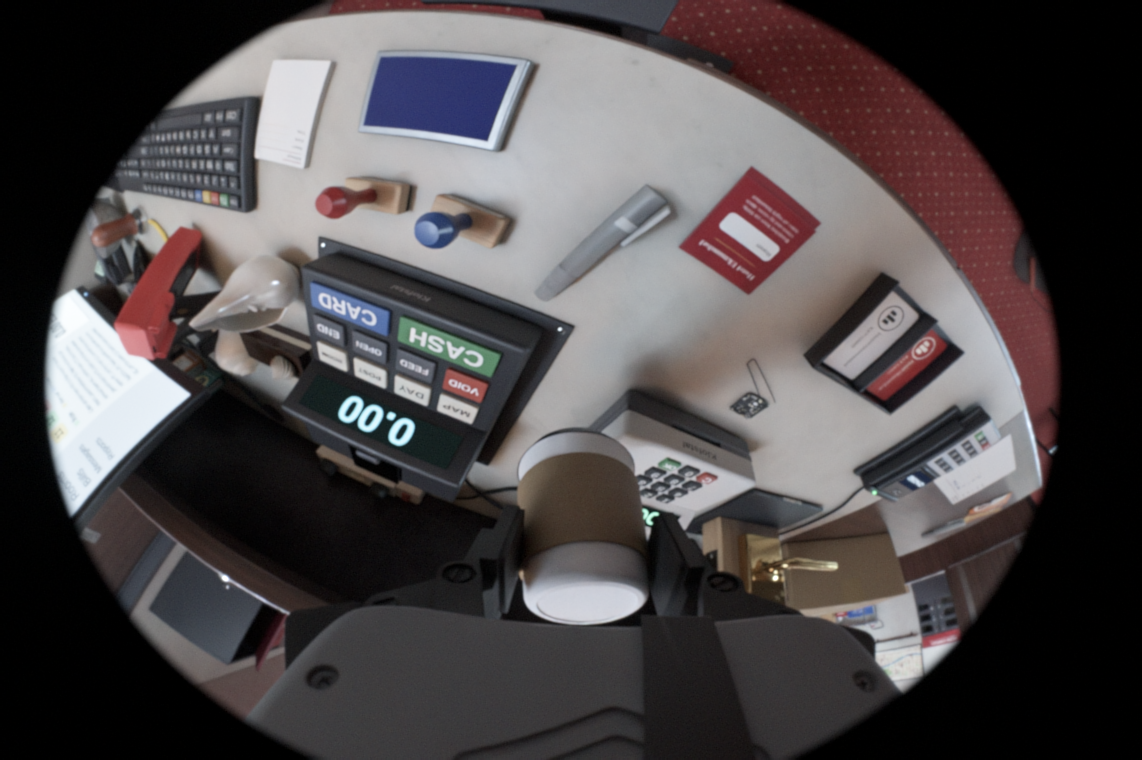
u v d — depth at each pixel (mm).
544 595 88
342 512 501
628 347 255
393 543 500
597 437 167
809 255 165
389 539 502
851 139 447
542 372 289
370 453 278
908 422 231
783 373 236
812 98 407
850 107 380
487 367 237
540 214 191
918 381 188
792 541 478
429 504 586
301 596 242
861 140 436
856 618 2932
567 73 118
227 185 173
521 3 113
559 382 299
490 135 147
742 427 291
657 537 103
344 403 281
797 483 341
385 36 98
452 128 145
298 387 275
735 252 176
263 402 513
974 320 139
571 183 172
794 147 120
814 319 196
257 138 150
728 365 245
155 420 194
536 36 100
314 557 417
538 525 113
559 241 203
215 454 448
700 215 169
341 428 274
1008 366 143
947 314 148
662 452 242
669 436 251
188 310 246
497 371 244
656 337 242
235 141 142
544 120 144
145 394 201
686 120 127
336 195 147
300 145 159
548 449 161
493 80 119
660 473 256
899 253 138
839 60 288
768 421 278
